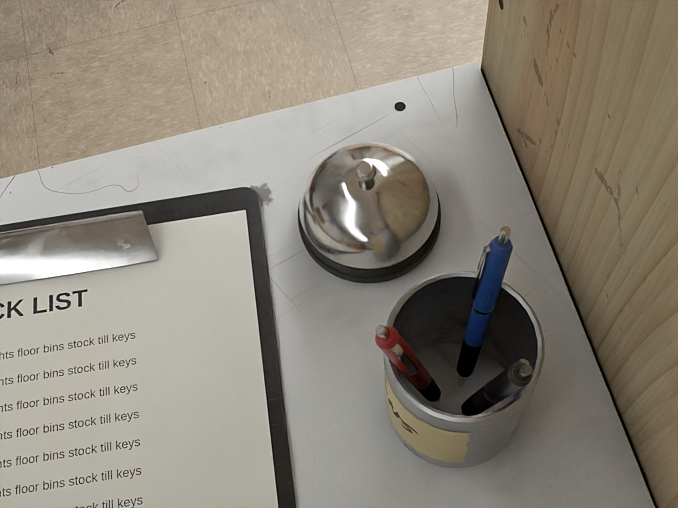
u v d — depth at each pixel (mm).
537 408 482
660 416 422
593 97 404
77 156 1658
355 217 489
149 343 507
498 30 525
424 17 1749
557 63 440
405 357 375
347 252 496
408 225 493
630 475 463
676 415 402
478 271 393
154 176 560
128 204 552
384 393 490
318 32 1749
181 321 512
